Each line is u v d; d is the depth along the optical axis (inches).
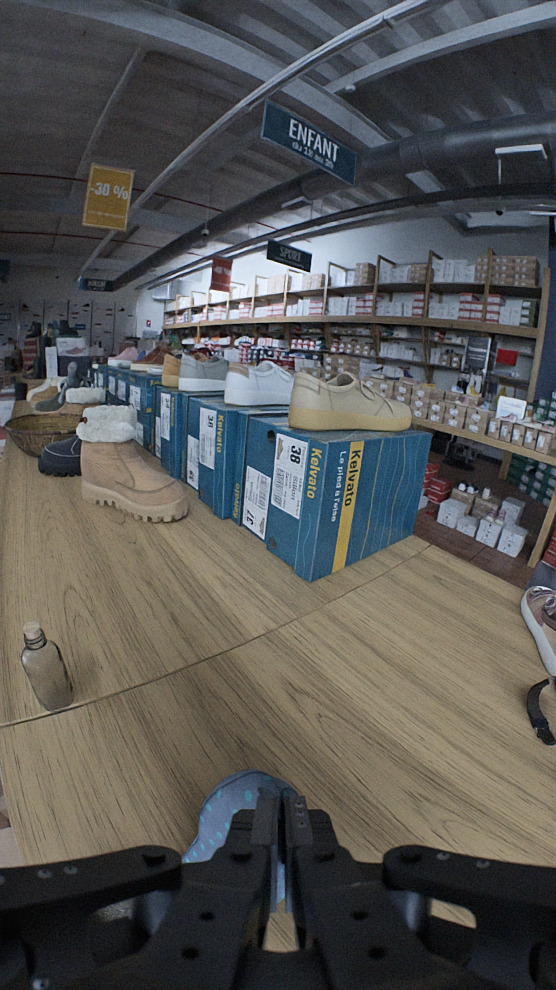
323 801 8.75
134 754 9.65
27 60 63.64
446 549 91.52
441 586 21.36
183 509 26.65
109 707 11.27
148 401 40.88
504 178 132.86
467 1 39.14
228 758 10.12
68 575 18.52
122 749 9.73
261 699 12.79
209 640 15.67
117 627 15.49
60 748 9.08
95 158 157.29
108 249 366.46
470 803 8.09
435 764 9.86
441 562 24.33
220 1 53.85
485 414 91.64
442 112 99.61
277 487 22.41
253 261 374.99
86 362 134.45
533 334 153.87
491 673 14.06
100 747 9.58
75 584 17.90
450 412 100.47
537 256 156.48
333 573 22.22
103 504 27.34
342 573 22.30
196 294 492.73
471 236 186.42
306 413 21.05
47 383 72.44
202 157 170.89
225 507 27.64
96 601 16.95
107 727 10.43
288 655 15.29
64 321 147.24
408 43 63.49
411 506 26.62
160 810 7.90
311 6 54.92
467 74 71.03
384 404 23.42
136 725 10.79
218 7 56.15
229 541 24.88
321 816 3.02
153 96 105.35
